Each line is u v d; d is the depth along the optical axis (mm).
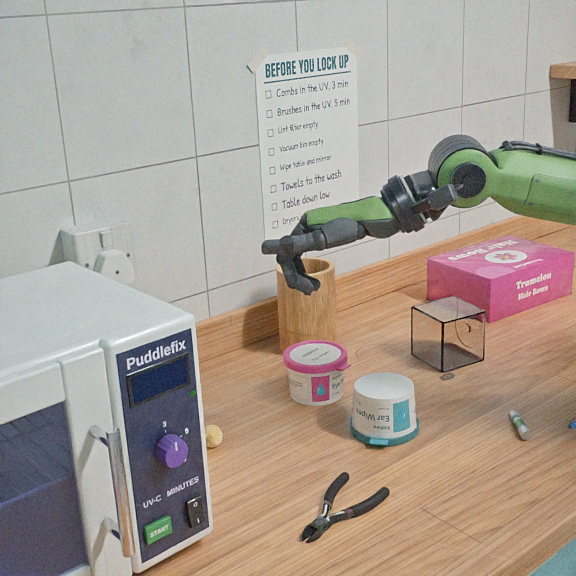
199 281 1232
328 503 869
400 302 1443
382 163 1429
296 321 1222
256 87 1218
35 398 658
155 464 754
